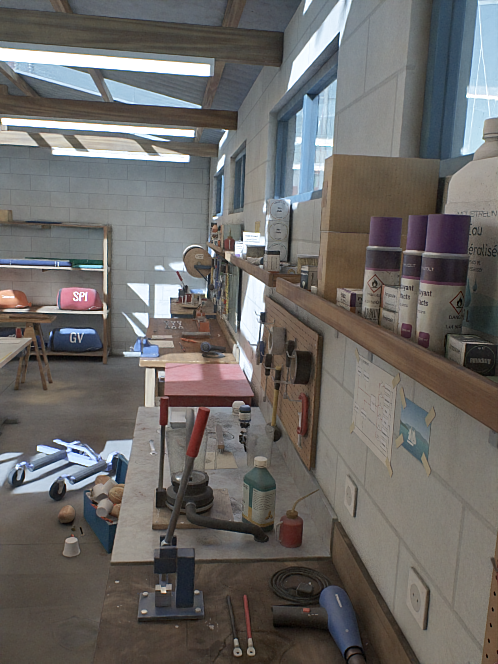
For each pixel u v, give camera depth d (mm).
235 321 4338
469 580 1006
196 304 6556
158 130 4791
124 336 8501
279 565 1734
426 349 655
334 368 1853
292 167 3309
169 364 4004
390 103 1424
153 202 8234
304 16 2402
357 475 1607
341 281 1148
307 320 2230
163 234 8324
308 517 2032
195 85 4859
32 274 8204
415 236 756
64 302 7833
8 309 7804
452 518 1070
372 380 1504
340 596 1474
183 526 1915
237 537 1880
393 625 1300
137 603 1531
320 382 2019
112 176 8111
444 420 1110
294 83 2579
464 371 560
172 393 3319
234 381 3638
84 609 2933
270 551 1807
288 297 1392
